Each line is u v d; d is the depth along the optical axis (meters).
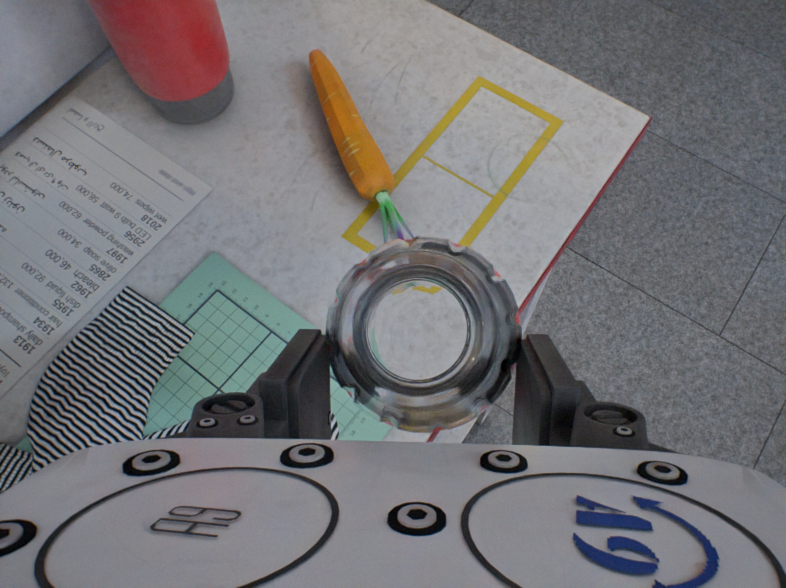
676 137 1.627
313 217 0.469
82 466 0.078
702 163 1.596
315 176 0.483
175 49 0.422
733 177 1.581
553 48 1.738
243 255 0.456
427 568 0.054
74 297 0.440
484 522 0.063
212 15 0.432
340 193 0.478
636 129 0.506
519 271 0.454
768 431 1.331
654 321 1.425
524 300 0.447
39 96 0.495
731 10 1.806
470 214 0.472
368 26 0.544
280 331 0.430
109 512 0.065
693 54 1.738
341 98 0.476
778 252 1.500
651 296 1.451
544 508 0.066
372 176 0.451
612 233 1.512
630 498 0.070
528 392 0.139
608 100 0.517
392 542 0.058
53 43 0.481
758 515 0.069
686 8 1.806
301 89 0.516
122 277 0.446
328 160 0.489
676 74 1.709
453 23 0.547
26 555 0.058
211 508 0.064
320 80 0.485
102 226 0.462
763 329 1.421
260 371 0.419
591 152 0.496
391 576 0.053
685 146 1.616
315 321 0.437
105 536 0.060
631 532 0.062
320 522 0.062
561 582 0.053
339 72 0.524
